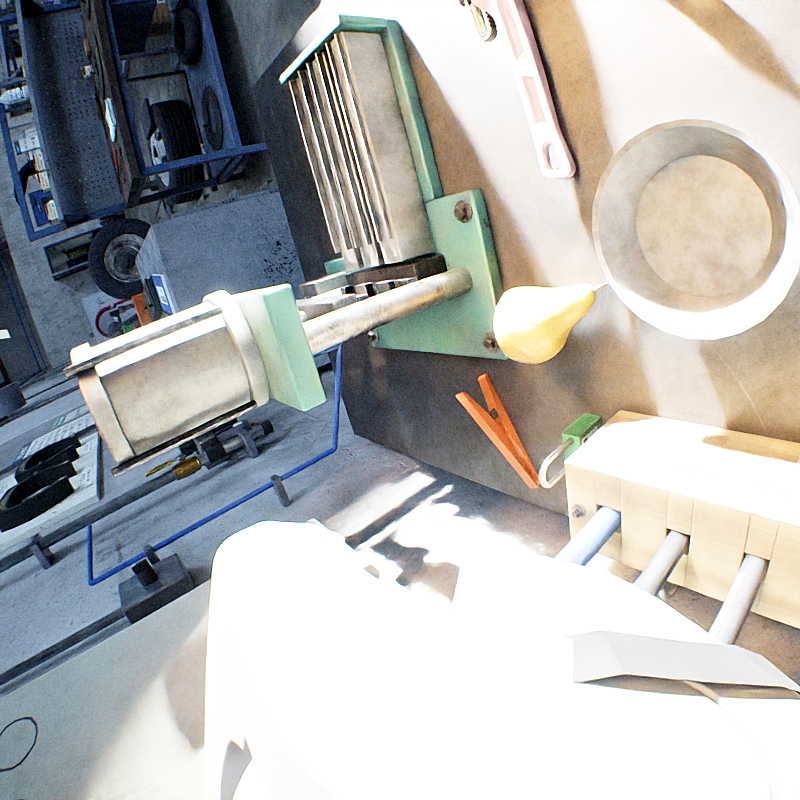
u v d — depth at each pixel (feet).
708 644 0.172
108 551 2.440
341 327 1.205
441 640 0.169
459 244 1.460
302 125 1.540
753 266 0.806
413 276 1.487
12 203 26.130
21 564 2.469
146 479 3.414
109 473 3.781
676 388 1.132
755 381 0.942
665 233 0.937
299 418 3.854
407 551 1.923
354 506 2.363
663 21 0.716
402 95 1.329
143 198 7.858
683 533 0.930
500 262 1.436
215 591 0.190
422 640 0.166
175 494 3.013
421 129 1.377
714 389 1.042
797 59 0.559
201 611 1.615
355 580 0.216
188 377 1.120
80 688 1.260
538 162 1.157
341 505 2.402
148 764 0.967
